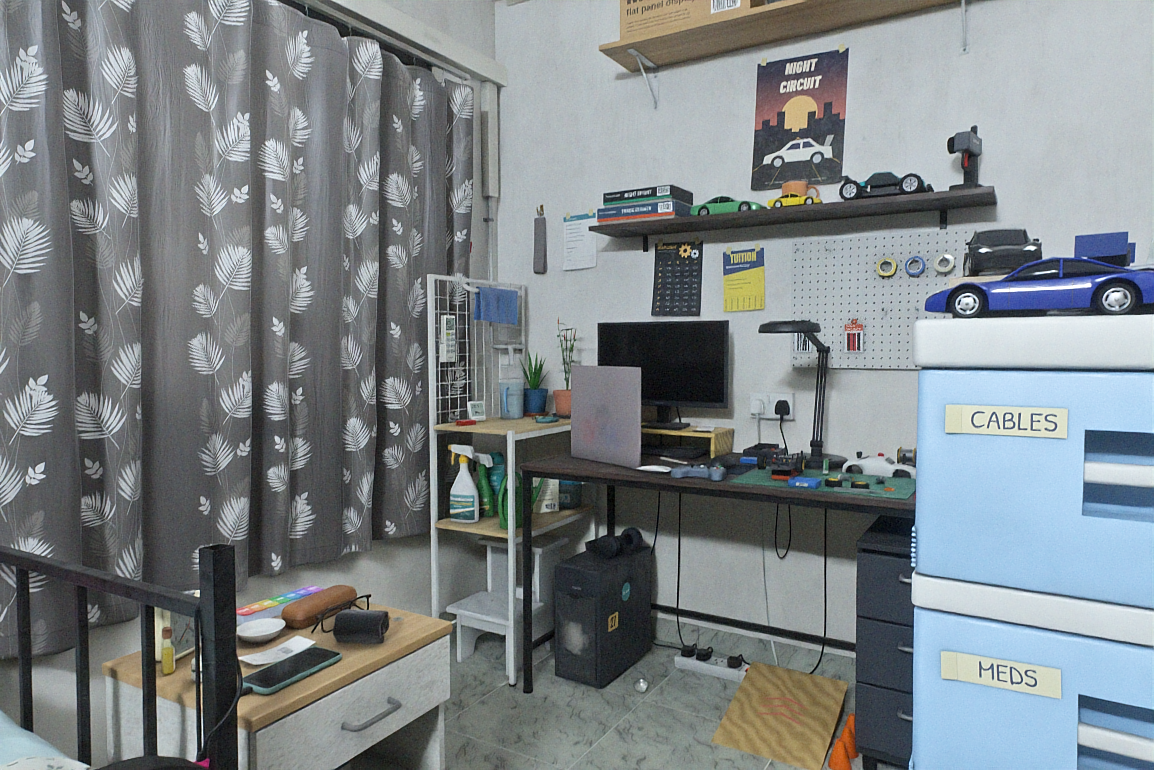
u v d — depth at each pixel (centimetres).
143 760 75.5
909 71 232.6
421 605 281.8
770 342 258.5
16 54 159.2
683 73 269.8
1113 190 208.5
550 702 236.5
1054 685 62.9
